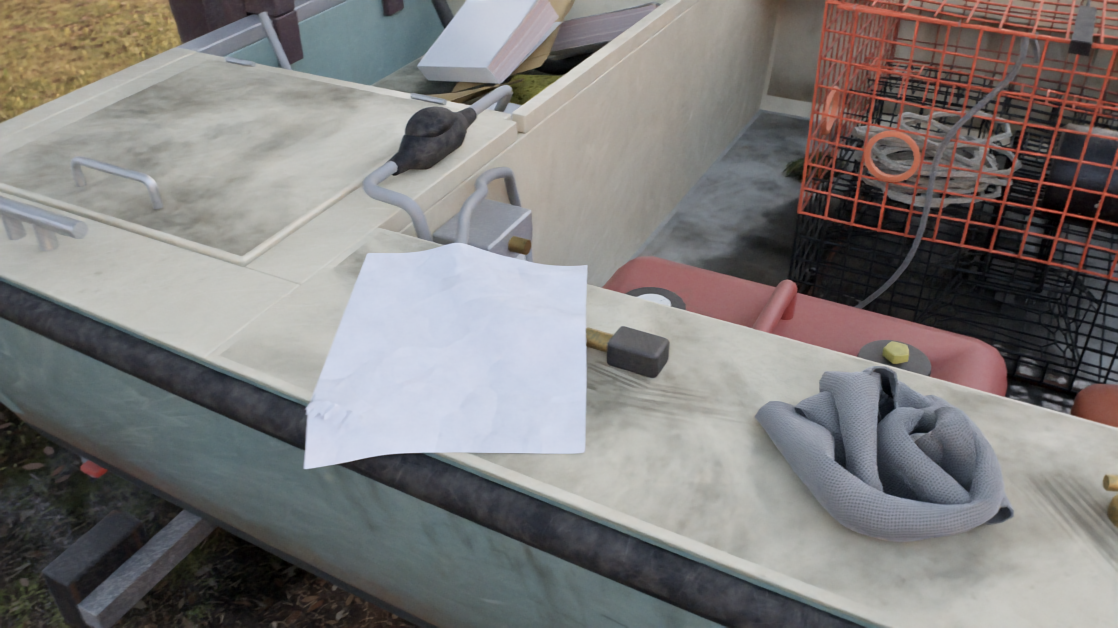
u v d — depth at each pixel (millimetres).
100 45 4372
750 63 2072
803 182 1397
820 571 626
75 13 4772
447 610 1003
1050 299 1589
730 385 782
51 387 1129
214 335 844
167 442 1049
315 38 1662
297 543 1101
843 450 688
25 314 897
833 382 719
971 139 1376
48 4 4908
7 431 2210
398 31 1866
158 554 1434
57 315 883
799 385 781
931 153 1362
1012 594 607
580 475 700
